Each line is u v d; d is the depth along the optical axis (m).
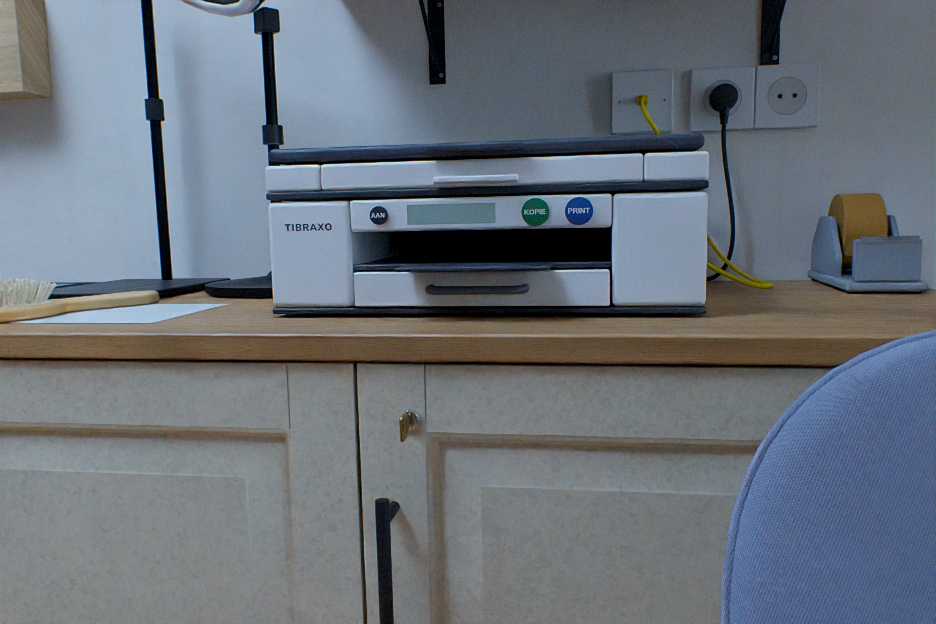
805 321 0.651
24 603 0.733
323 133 1.133
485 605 0.657
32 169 1.218
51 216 1.223
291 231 0.738
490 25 1.074
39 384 0.697
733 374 0.596
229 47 1.139
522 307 0.713
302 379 0.655
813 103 1.010
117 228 1.207
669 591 0.629
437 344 0.625
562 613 0.646
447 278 0.717
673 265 0.684
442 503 0.658
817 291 0.894
